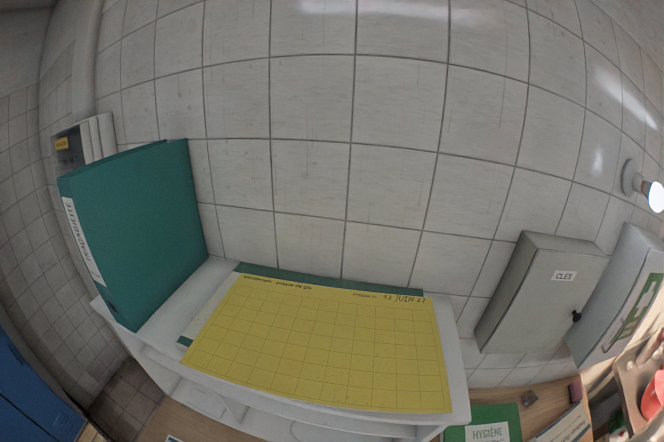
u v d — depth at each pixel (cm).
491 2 24.5
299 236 52.6
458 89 33.4
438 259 47.6
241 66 39.2
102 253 30.2
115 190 31.9
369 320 42.5
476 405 55.7
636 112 18.5
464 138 36.6
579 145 30.0
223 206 53.8
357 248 50.7
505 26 25.9
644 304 22.2
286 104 40.9
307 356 35.5
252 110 42.6
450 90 33.8
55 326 81.7
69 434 36.9
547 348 42.4
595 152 28.9
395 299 47.4
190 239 53.5
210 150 48.2
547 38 23.7
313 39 34.9
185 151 47.7
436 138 37.9
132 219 36.3
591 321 37.7
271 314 43.1
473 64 30.9
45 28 33.3
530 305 38.5
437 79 33.6
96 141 46.4
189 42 38.3
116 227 32.9
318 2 31.6
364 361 34.8
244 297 46.5
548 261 33.9
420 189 42.4
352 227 48.8
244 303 45.1
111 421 88.9
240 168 48.6
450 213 42.9
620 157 26.1
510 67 29.1
